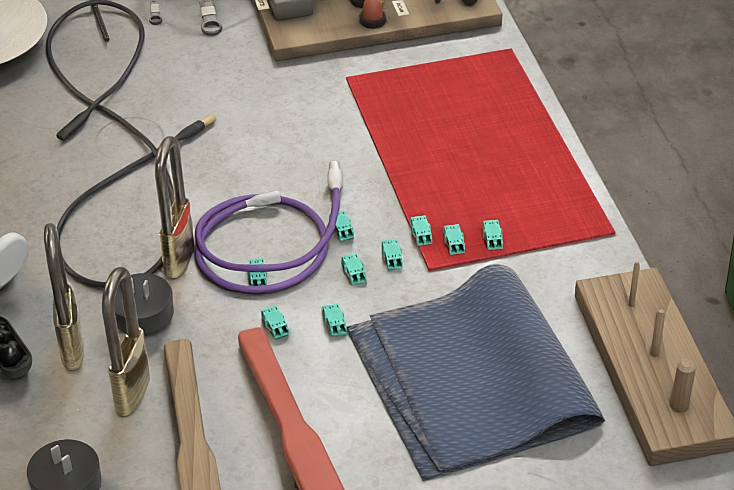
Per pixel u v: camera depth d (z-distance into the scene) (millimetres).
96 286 1360
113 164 1478
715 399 1242
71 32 1627
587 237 1397
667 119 2885
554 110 1528
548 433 1239
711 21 3099
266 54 1597
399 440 1239
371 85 1554
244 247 1396
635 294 1306
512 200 1432
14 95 1554
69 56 1598
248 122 1520
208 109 1535
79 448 1205
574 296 1349
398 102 1535
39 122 1523
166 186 1306
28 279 1371
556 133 1499
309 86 1559
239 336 1301
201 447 1195
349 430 1247
